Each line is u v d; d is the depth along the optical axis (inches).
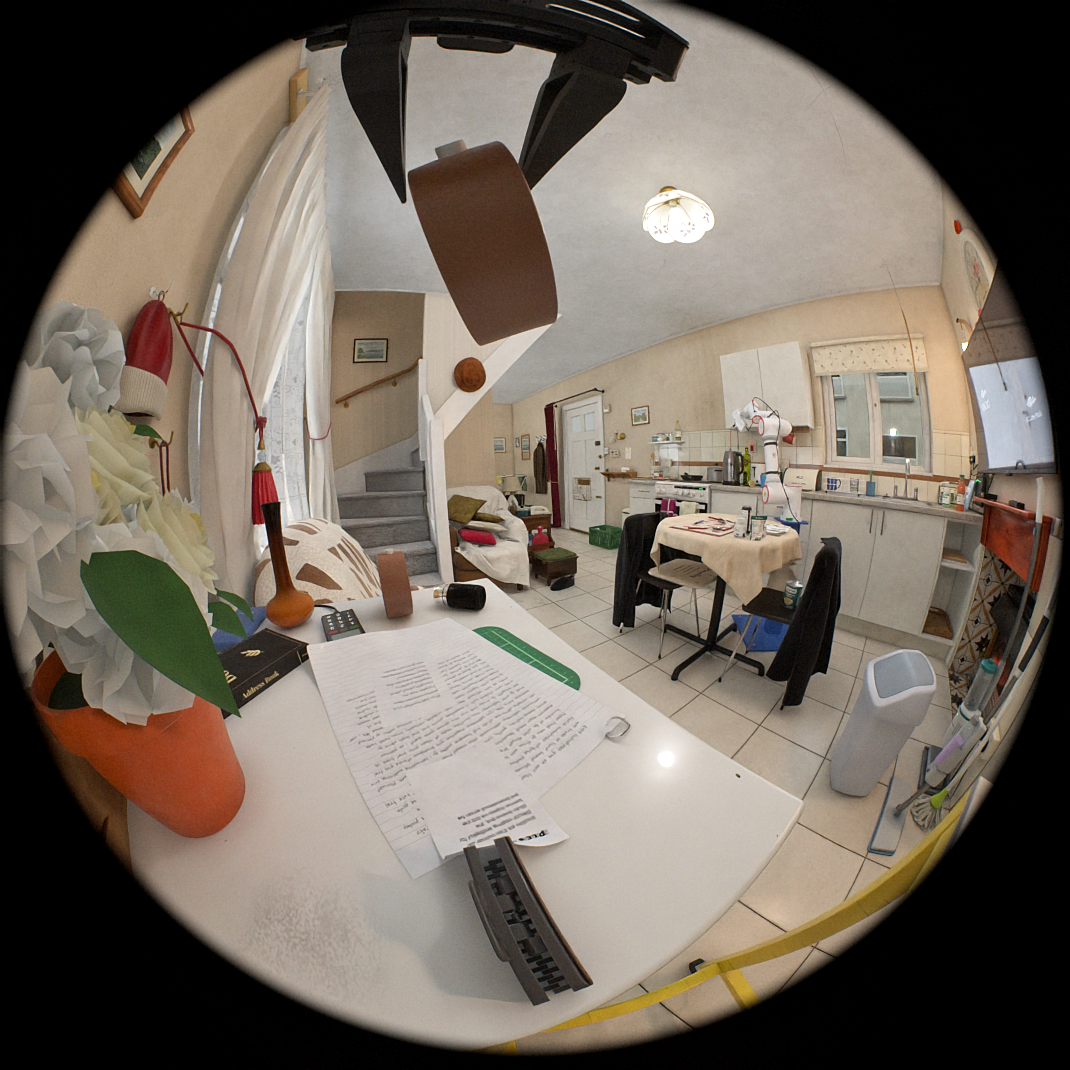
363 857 3.79
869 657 40.51
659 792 5.88
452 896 3.25
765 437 59.90
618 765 7.11
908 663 17.00
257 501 23.50
